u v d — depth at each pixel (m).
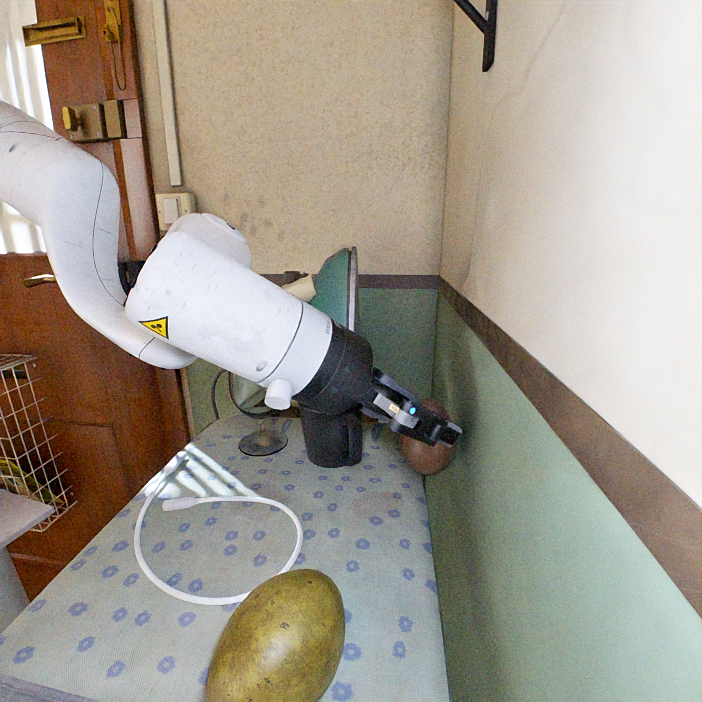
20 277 0.755
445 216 0.593
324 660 0.198
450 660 0.413
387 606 0.280
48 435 0.886
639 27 0.117
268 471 0.447
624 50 0.126
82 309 0.301
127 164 0.645
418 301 0.677
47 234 0.298
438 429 0.308
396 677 0.231
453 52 0.528
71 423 0.870
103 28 0.581
